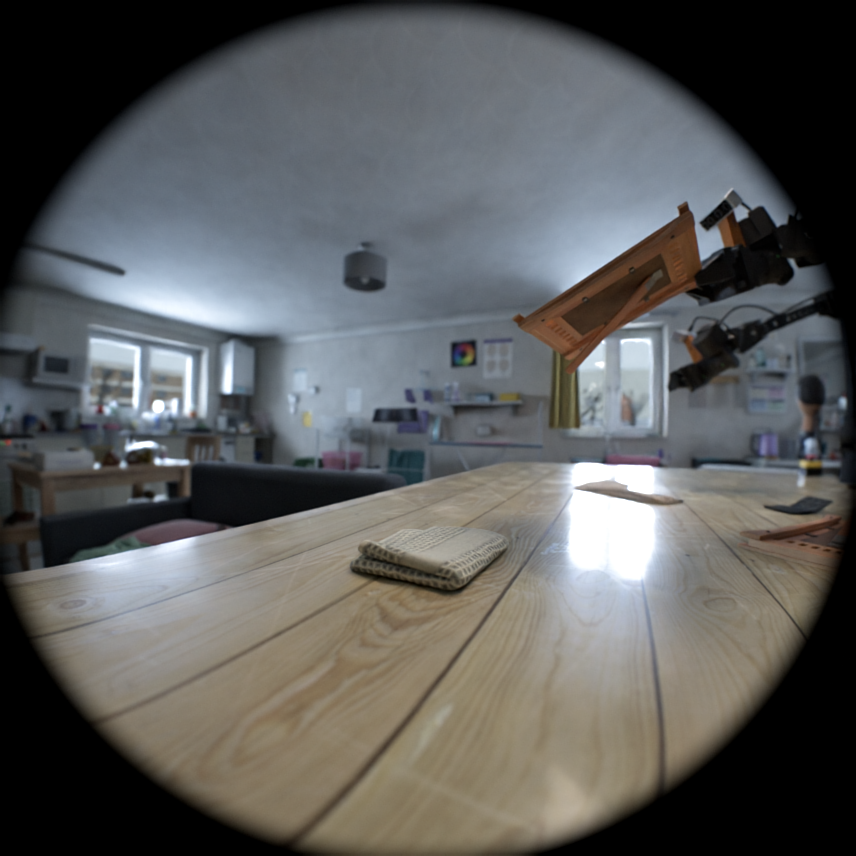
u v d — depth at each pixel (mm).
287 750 149
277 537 484
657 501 774
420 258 2820
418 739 160
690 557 411
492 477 1184
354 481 1485
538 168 1746
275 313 4213
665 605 293
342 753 150
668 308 3369
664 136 1418
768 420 3021
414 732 165
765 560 382
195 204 2034
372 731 165
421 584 340
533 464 1708
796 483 1025
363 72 1213
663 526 561
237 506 1747
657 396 3574
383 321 4497
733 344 866
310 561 399
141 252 2584
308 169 1785
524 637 253
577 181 1823
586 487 942
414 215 2228
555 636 253
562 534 523
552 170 1753
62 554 1372
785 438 2958
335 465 4522
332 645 239
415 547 388
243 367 5187
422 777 138
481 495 842
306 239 2526
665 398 3456
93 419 3691
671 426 3369
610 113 1341
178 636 235
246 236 2455
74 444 3098
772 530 435
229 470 1780
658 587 331
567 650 235
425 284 3333
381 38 1060
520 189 1930
